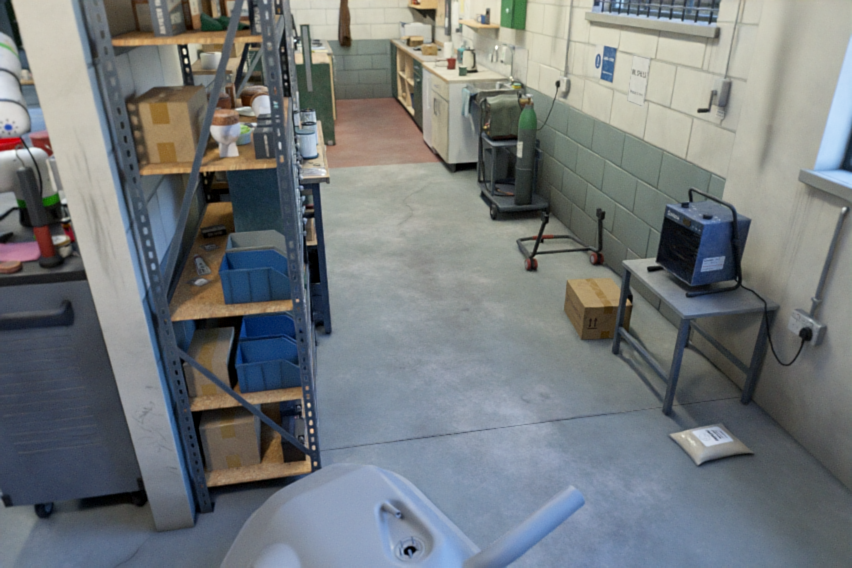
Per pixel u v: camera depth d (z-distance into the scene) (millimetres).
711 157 3040
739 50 2778
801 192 2494
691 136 3184
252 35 1695
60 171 1638
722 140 2947
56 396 1993
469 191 5728
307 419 2204
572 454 2569
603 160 4173
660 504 2323
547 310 3678
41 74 1532
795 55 2462
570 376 3070
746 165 2797
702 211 2707
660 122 3454
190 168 1762
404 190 5767
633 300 3785
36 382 1956
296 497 1902
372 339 3396
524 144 4800
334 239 4698
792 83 2490
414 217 5117
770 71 2603
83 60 1536
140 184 1751
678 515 2275
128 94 1906
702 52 3037
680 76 3234
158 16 1644
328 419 2783
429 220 5052
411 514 1813
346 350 3298
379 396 2934
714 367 3132
